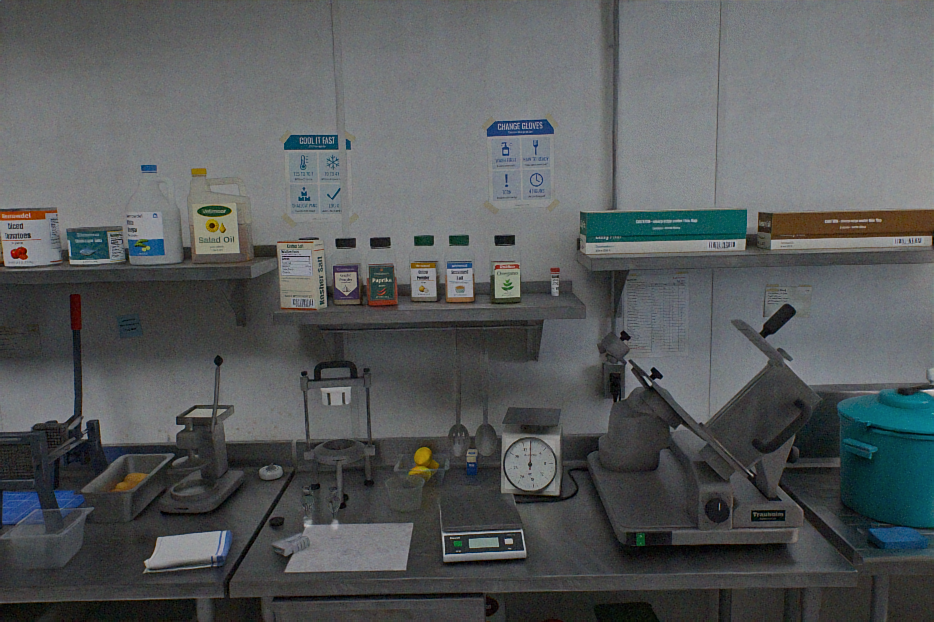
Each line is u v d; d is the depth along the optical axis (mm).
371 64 2396
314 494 2350
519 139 2428
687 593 2668
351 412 2572
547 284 2496
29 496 2385
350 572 1865
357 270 2306
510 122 2420
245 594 1838
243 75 2404
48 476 2137
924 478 2048
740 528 1896
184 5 2372
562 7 2366
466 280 2306
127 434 2591
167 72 2404
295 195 2460
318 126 2427
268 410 2574
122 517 2173
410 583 1831
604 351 2266
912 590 2660
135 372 2557
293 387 2561
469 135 2428
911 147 2426
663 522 1923
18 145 2443
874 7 2361
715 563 1868
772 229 2270
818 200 2454
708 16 2368
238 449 2549
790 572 1821
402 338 2533
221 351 2543
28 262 2261
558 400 2563
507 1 2364
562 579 1828
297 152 2439
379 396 2564
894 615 2676
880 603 1961
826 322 2515
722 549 1938
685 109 2412
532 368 2546
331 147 2436
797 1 2359
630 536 1891
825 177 2442
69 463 2442
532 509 2203
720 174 2440
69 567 1928
